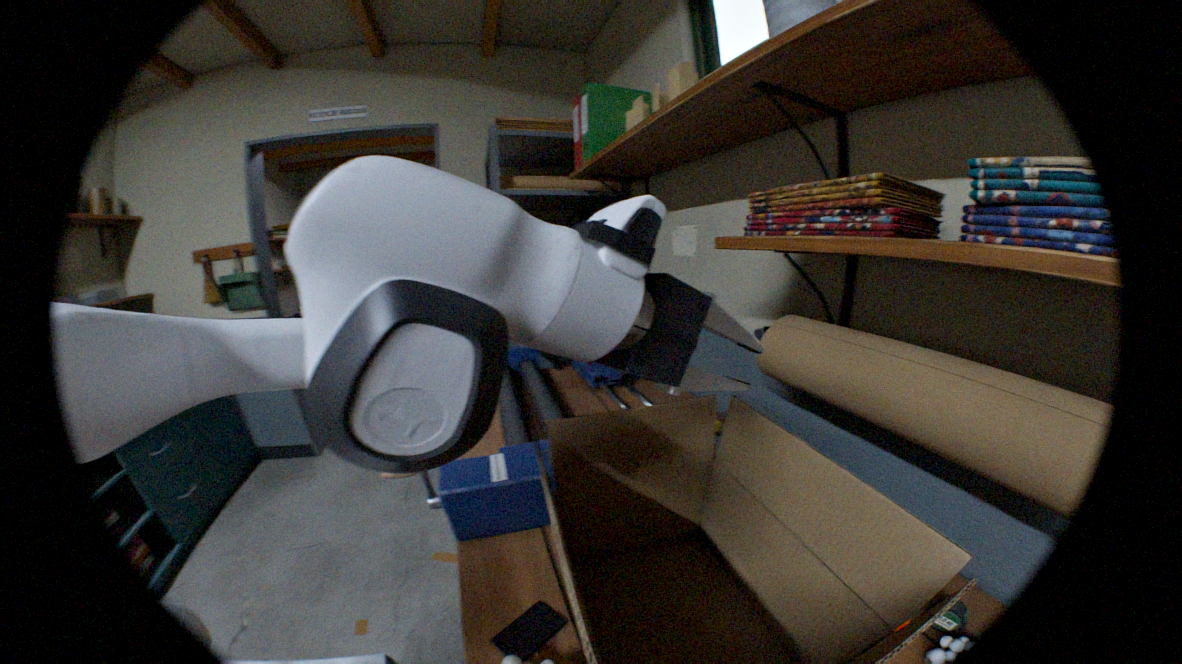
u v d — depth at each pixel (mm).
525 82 1617
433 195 132
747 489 418
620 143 806
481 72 1529
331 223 115
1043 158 140
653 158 954
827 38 276
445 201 134
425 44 1383
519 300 160
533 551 527
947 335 407
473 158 1663
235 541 1000
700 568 469
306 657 590
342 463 1754
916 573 175
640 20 1055
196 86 994
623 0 1127
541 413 927
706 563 479
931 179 388
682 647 328
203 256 1270
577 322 174
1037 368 272
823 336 489
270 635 623
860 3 200
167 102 946
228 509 1184
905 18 195
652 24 991
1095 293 190
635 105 851
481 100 1580
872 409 386
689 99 520
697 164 965
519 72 1588
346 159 3175
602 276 175
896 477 486
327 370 118
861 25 233
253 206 1363
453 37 1372
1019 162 160
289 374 196
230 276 1330
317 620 752
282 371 193
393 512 1403
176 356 136
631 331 211
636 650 330
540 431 951
